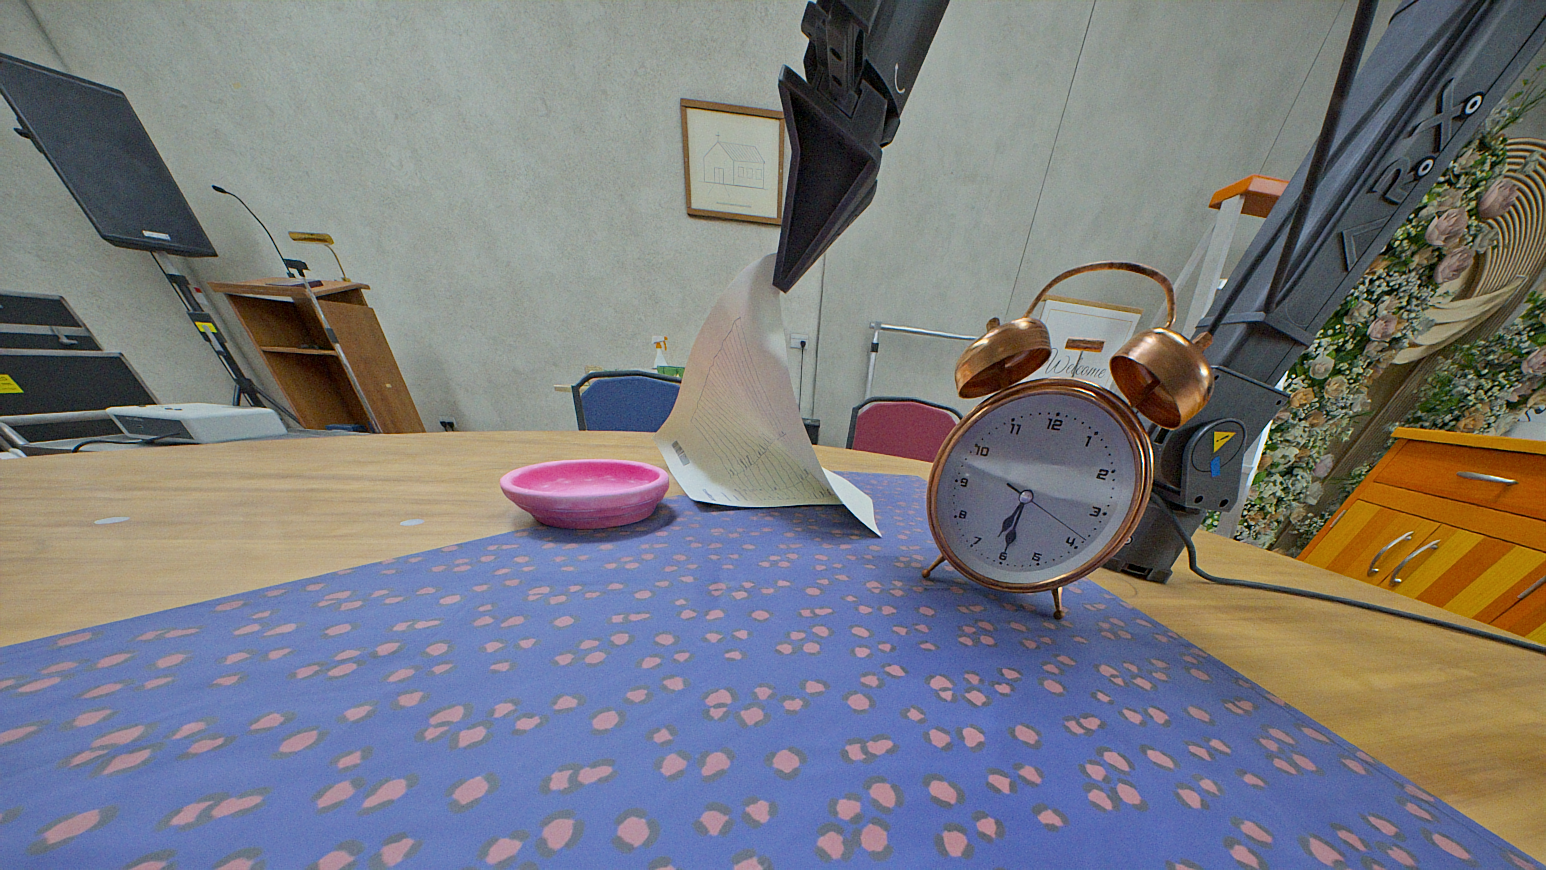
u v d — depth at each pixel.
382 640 0.168
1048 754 0.150
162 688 0.135
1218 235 1.184
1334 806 0.140
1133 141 1.939
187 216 1.857
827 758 0.139
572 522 0.281
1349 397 1.737
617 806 0.117
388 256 2.258
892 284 2.322
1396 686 0.229
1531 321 1.610
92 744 0.115
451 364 2.600
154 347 2.173
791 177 0.211
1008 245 2.201
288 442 0.424
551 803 0.116
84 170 1.622
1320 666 0.239
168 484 0.294
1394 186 0.187
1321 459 1.951
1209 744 0.162
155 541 0.221
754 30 1.767
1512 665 0.273
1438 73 0.160
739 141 1.981
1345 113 0.195
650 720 0.146
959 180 2.046
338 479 0.337
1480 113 0.172
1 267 1.706
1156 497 0.297
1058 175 2.023
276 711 0.132
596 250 2.255
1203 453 0.257
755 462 0.435
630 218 2.171
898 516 0.386
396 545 0.245
